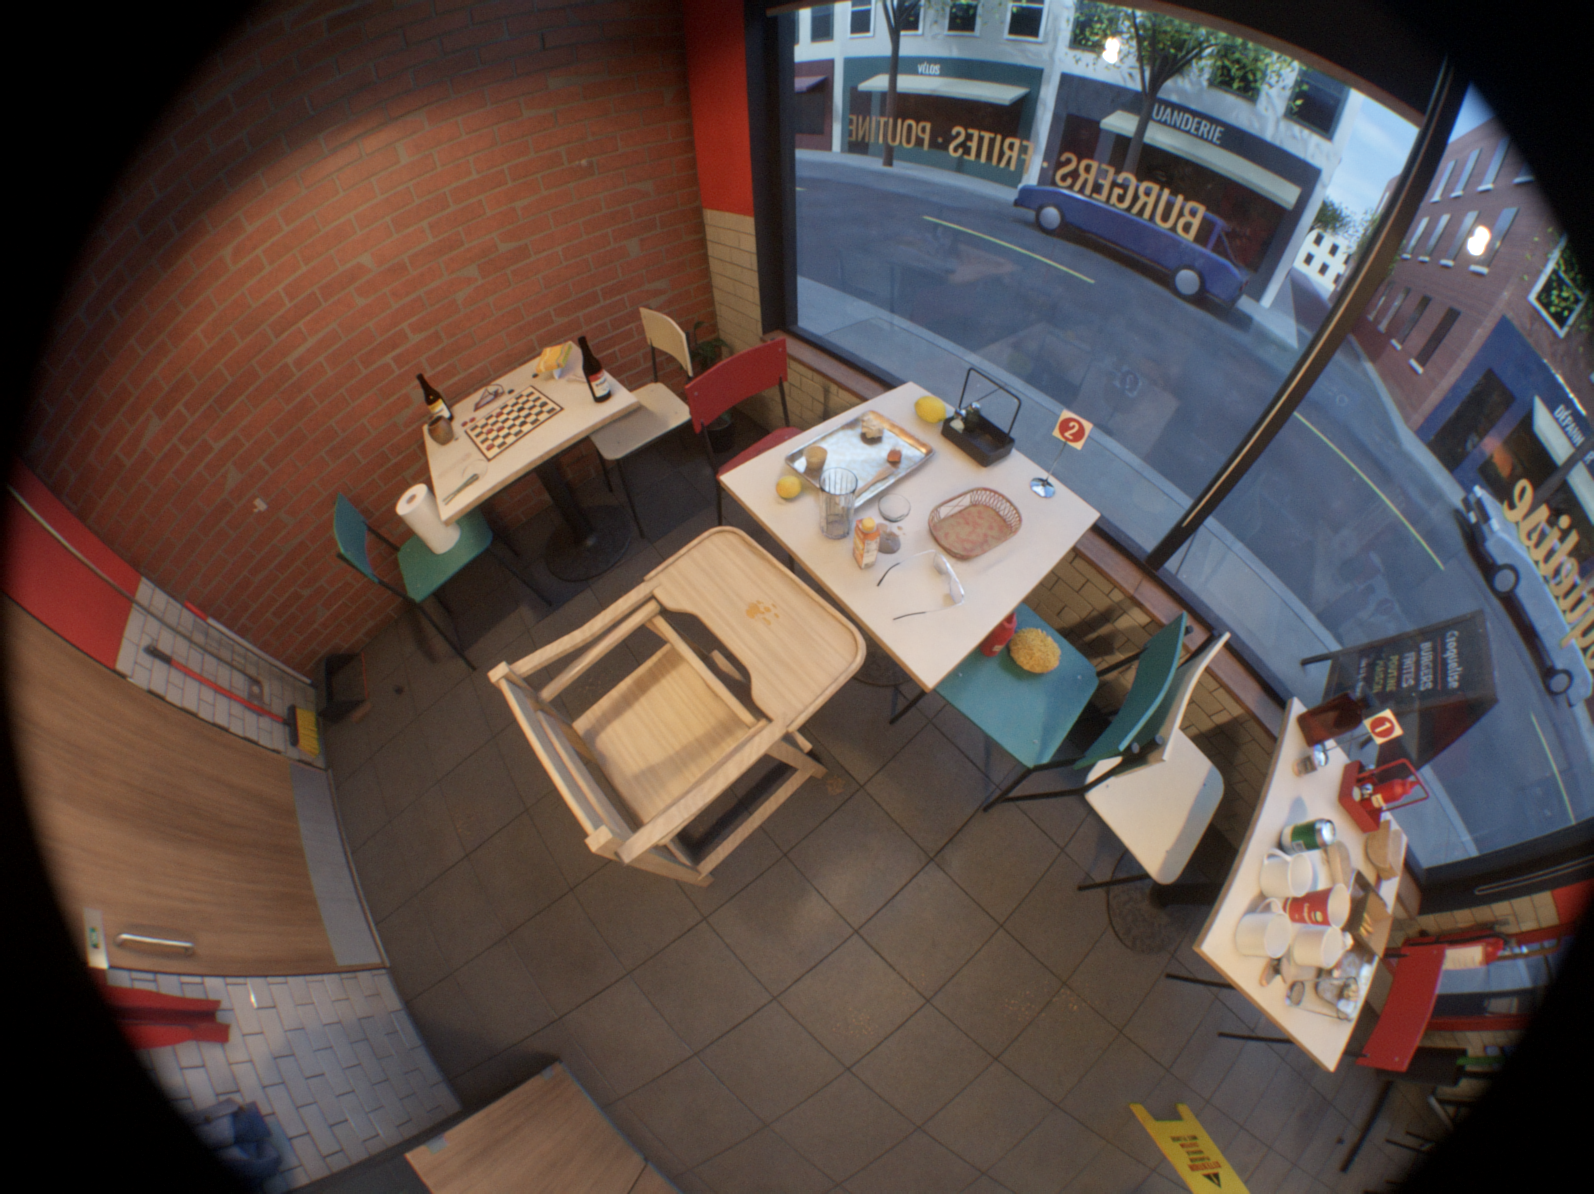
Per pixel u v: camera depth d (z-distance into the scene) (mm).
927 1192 628
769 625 858
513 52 568
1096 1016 934
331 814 1102
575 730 909
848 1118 806
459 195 835
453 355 1214
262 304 542
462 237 949
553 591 1749
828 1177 678
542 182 999
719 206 1397
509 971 975
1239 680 959
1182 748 986
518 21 486
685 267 1645
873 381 1576
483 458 1133
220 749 669
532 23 518
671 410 1668
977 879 1221
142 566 463
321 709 1247
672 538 1899
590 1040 893
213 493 673
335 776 1219
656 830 614
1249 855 585
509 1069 778
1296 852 539
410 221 777
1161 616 1067
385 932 940
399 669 1516
